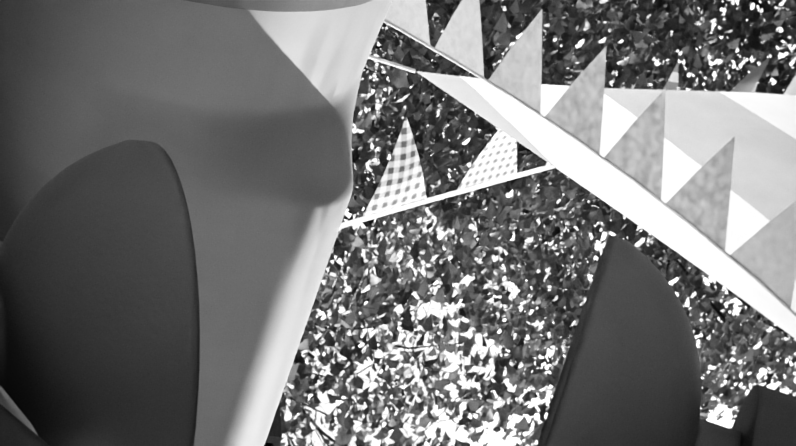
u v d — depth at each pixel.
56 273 0.165
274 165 0.302
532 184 11.817
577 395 0.166
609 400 0.167
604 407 0.167
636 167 3.449
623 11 13.554
